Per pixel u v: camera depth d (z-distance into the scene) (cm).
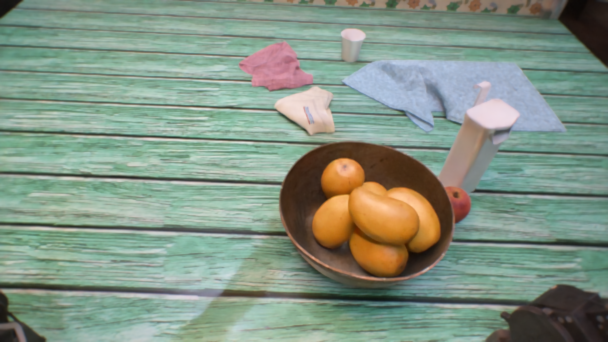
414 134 90.6
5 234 67.2
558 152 88.3
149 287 61.5
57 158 80.4
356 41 106.3
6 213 70.2
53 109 91.5
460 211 68.0
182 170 79.5
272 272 64.2
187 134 87.3
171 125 89.2
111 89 98.0
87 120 89.2
